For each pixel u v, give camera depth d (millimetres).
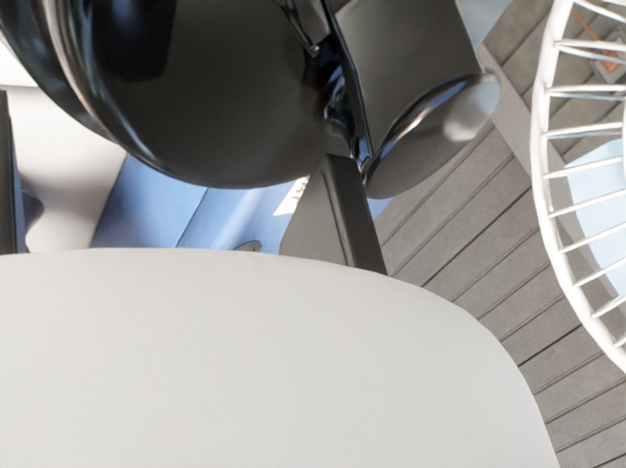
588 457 2368
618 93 1584
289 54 80
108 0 60
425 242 2438
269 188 339
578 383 2275
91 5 60
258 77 81
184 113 80
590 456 2361
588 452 2360
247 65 78
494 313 2370
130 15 62
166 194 372
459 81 86
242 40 74
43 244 413
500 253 2261
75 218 410
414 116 86
